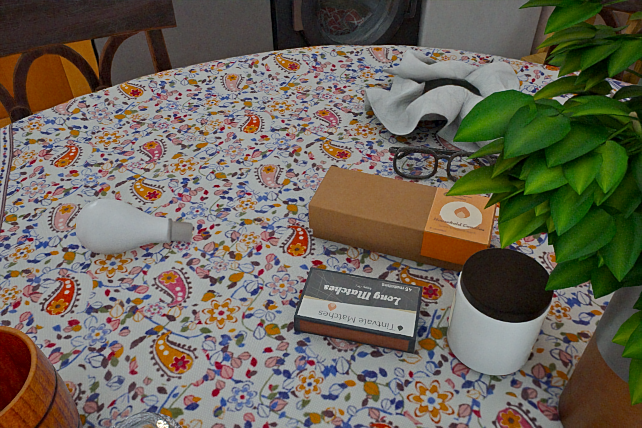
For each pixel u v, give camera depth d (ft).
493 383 1.558
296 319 1.656
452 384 1.556
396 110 2.605
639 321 0.900
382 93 2.599
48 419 1.212
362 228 1.882
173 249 1.966
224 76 2.908
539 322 1.433
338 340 1.670
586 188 0.767
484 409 1.498
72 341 1.672
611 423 1.288
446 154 2.264
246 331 1.697
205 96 2.781
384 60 2.989
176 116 2.640
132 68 5.941
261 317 1.737
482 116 0.802
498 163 0.838
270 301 1.785
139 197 2.185
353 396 1.530
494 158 2.225
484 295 1.429
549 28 0.928
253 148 2.436
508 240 0.820
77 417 1.364
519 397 1.525
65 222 2.077
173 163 2.355
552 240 0.871
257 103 2.728
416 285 1.742
